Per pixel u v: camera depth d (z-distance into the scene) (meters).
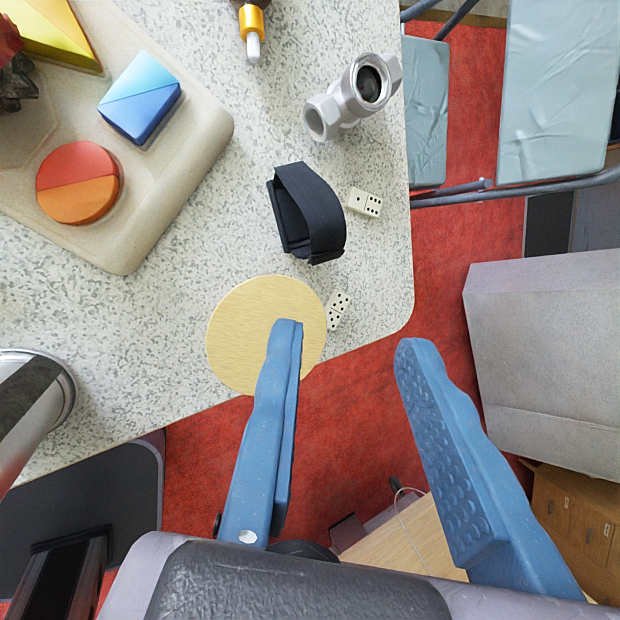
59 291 0.224
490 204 1.502
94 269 0.230
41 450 0.240
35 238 0.211
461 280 1.529
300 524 1.403
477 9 1.216
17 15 0.168
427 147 0.679
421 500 1.222
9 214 0.192
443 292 1.490
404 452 1.627
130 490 0.761
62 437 0.245
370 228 0.332
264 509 0.058
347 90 0.233
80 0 0.188
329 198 0.183
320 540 1.486
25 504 0.666
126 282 0.241
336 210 0.180
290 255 0.298
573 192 1.792
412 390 0.107
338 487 1.461
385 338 1.386
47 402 0.202
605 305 1.021
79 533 0.726
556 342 1.180
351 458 1.458
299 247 0.289
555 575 0.054
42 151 0.193
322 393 1.294
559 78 0.461
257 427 0.074
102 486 0.730
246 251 0.278
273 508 0.062
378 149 0.316
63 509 0.702
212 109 0.224
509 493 0.066
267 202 0.277
